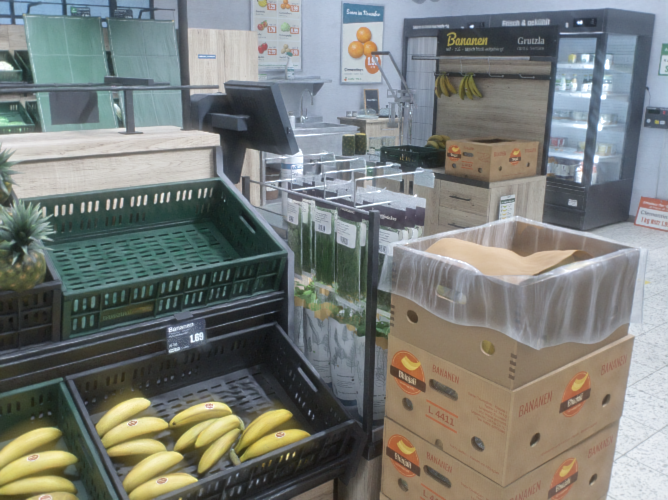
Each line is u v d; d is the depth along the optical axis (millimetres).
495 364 1405
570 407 1543
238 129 2156
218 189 2028
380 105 7786
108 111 5136
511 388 1380
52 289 1407
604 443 1712
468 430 1498
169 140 1961
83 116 2131
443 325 1507
